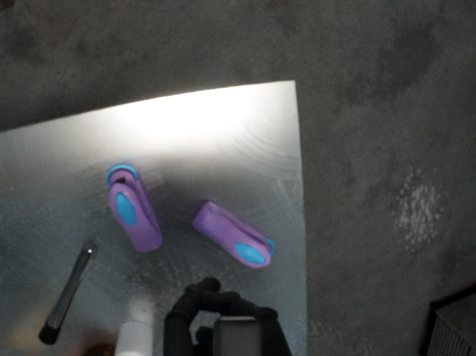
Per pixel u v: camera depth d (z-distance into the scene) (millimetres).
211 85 1146
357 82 1239
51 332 408
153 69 1091
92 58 1037
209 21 1074
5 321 421
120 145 380
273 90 393
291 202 444
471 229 1636
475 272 1770
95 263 419
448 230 1592
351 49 1193
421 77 1284
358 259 1510
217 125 394
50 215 388
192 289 240
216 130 396
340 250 1470
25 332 433
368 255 1516
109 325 454
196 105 382
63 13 965
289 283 486
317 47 1169
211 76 1136
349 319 1635
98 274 425
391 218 1476
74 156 372
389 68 1245
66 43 1001
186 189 412
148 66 1084
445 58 1277
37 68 1004
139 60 1072
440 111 1354
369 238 1484
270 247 437
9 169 359
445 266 1679
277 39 1135
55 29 977
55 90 1042
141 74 1088
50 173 372
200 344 226
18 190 369
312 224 1396
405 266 1598
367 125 1304
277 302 494
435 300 1759
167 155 394
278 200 440
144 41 1055
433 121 1362
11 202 372
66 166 374
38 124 352
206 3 1051
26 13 937
